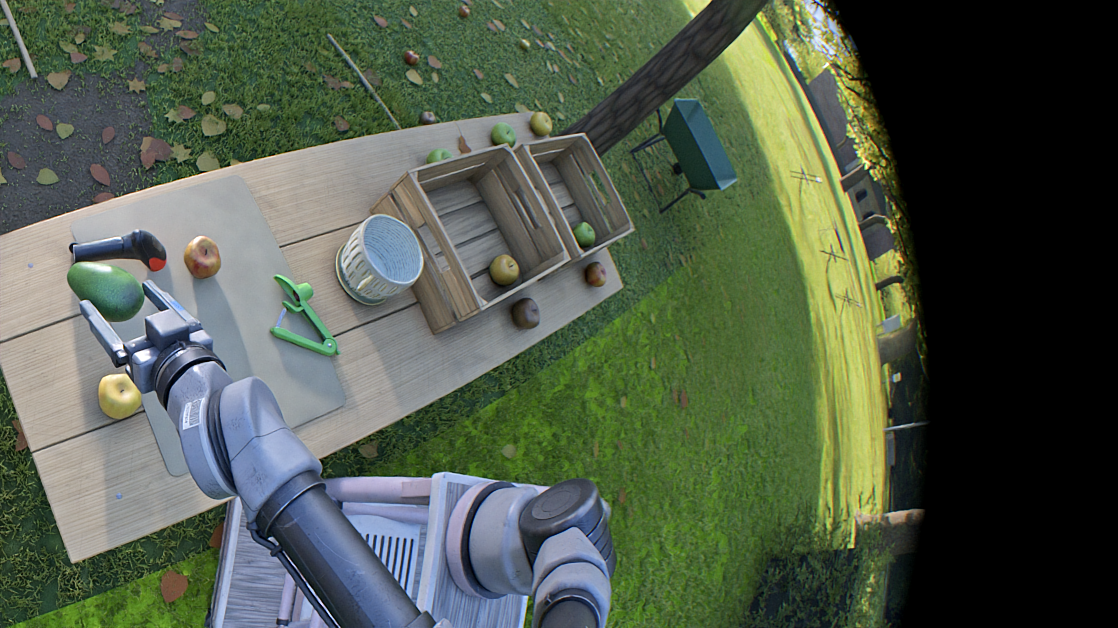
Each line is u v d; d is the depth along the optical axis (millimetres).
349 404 950
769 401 1474
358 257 885
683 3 2416
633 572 1456
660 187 1807
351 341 969
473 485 677
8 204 1859
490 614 641
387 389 951
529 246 914
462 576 626
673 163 1850
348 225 1011
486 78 1938
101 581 1647
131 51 1966
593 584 344
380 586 320
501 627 636
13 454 1720
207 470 428
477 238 997
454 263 826
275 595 1431
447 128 1049
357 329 972
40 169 1878
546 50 1996
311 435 944
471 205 1011
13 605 1645
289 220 1014
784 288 1606
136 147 1882
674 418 1585
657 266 1720
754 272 1664
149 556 1653
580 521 427
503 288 968
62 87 1929
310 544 360
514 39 1990
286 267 995
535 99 1902
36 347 989
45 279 1010
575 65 1972
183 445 439
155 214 1022
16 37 1962
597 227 947
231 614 1429
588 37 2015
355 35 1976
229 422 412
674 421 1580
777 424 1436
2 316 1001
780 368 1523
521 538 528
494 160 906
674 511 1488
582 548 391
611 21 2096
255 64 1944
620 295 1708
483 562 586
